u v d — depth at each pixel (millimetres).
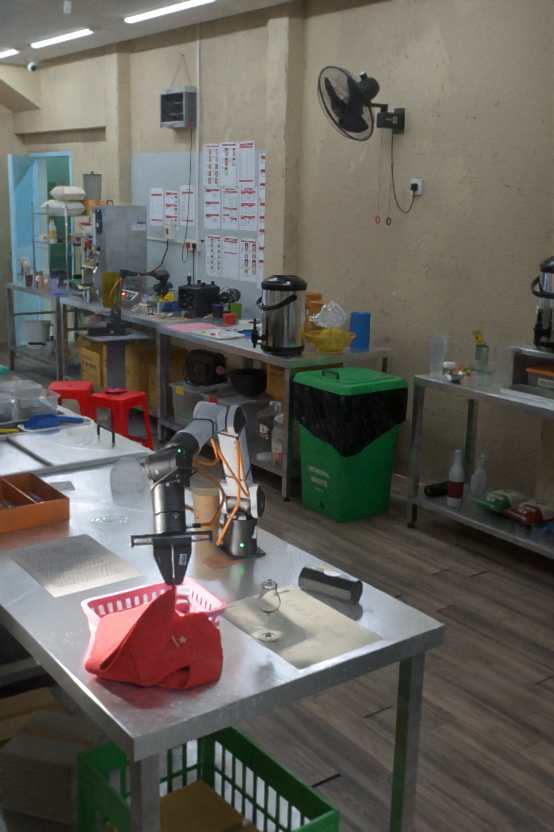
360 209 5663
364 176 5599
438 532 4741
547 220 4577
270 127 6094
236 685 1604
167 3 5666
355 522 4856
